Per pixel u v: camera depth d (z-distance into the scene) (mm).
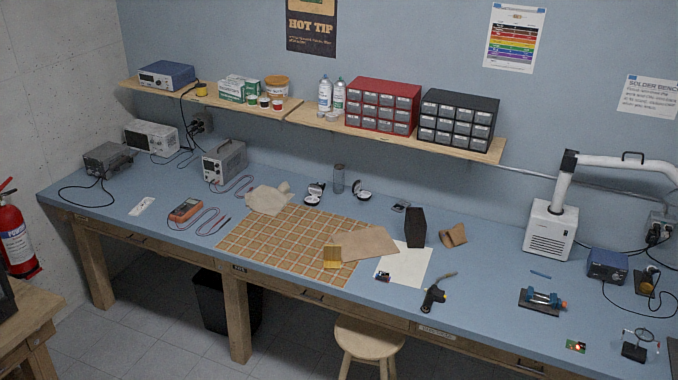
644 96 2160
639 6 2022
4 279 2023
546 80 2283
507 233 2607
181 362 2933
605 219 2468
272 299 3378
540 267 2388
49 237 2958
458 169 2649
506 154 2512
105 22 2983
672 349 1974
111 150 2959
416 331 2230
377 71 2577
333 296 2331
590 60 2178
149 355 2968
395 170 2799
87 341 3042
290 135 2966
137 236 2697
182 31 2928
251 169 3083
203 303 3009
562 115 2325
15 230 2553
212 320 3066
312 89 2770
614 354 1966
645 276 2261
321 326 3191
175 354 2979
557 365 1956
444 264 2388
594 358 1947
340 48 2598
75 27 2807
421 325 2202
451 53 2392
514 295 2225
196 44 2932
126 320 3189
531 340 2013
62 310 3168
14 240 2567
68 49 2798
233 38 2817
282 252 2428
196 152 3244
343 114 2662
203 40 2900
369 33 2503
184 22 2895
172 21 2924
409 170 2765
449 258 2426
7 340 2018
